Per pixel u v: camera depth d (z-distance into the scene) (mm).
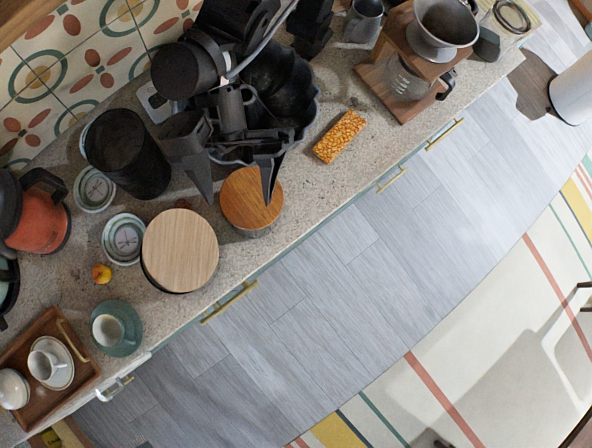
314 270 1614
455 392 1553
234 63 453
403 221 1684
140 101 761
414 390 1544
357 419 1503
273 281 1593
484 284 1658
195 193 745
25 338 649
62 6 469
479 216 1721
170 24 705
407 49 645
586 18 2117
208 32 413
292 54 719
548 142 1843
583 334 1652
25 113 599
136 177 599
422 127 811
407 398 1535
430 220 1696
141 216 728
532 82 1912
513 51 886
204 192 533
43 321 662
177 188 744
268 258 734
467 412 1538
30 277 681
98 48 617
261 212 621
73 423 1240
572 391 1587
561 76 1780
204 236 587
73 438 1198
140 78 781
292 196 759
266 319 1561
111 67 691
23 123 615
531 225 1739
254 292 1578
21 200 515
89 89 695
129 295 697
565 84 1733
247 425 1467
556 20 2062
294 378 1523
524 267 1691
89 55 614
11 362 635
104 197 719
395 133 803
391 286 1627
